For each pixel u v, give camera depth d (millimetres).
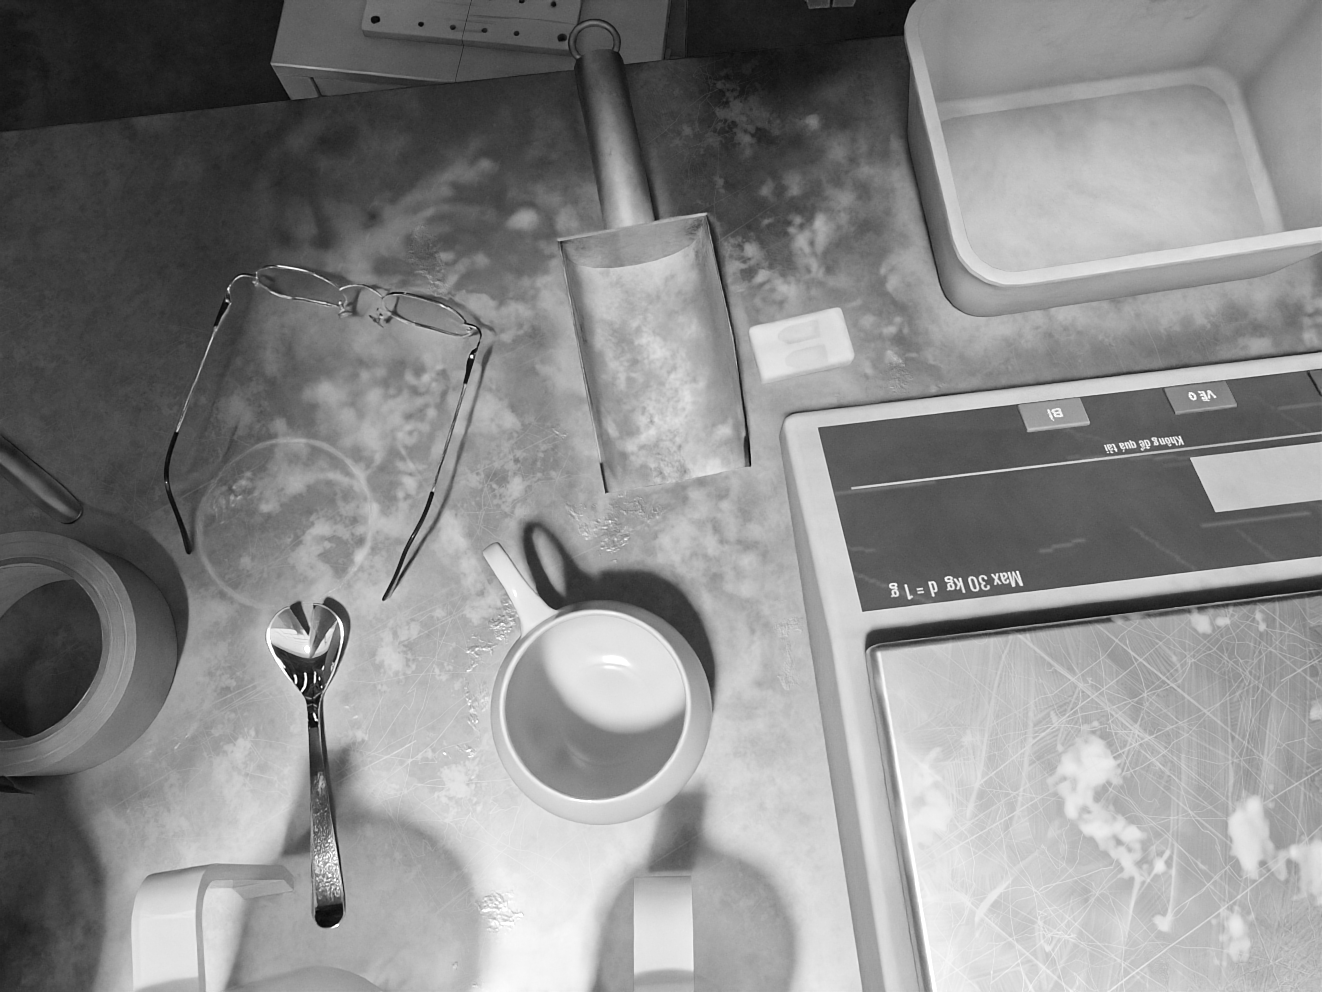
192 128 625
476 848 535
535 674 540
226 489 577
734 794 540
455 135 624
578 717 542
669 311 595
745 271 604
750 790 541
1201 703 440
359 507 574
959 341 594
